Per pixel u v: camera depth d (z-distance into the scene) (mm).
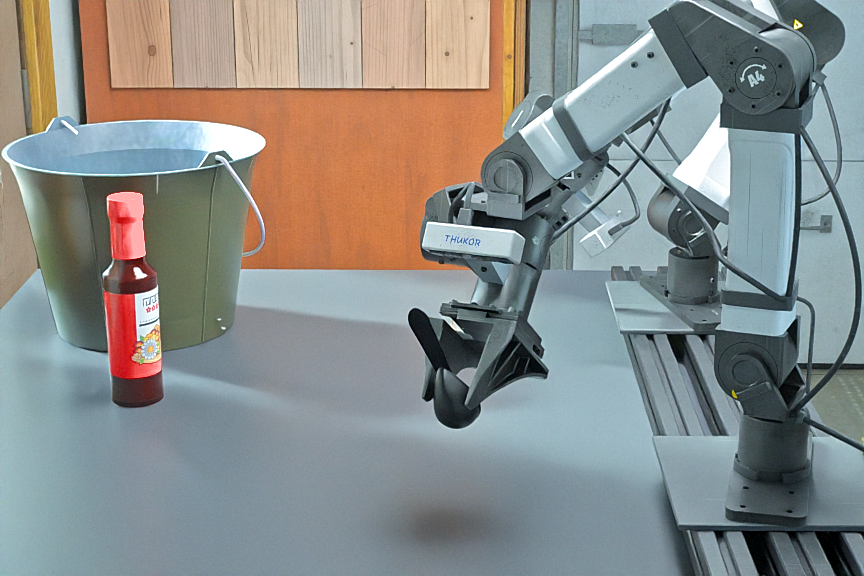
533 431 1652
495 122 2933
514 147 1410
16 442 1629
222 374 1821
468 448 1609
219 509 1472
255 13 2874
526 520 1447
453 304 1413
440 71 2893
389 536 1417
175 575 1347
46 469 1563
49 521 1449
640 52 1341
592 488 1514
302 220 3006
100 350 1896
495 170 1417
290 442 1626
